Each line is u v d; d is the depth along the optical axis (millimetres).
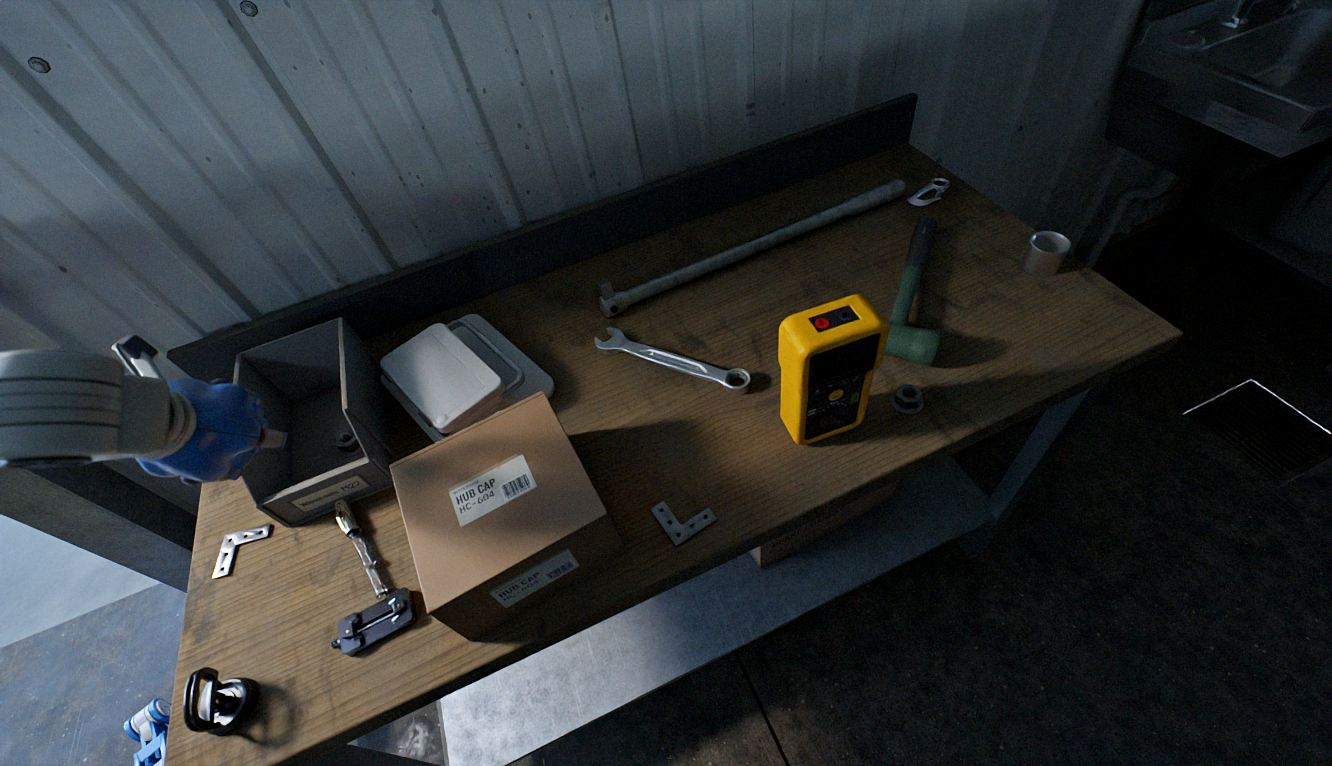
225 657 686
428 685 641
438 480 679
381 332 1009
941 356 843
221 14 683
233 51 711
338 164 860
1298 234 1675
